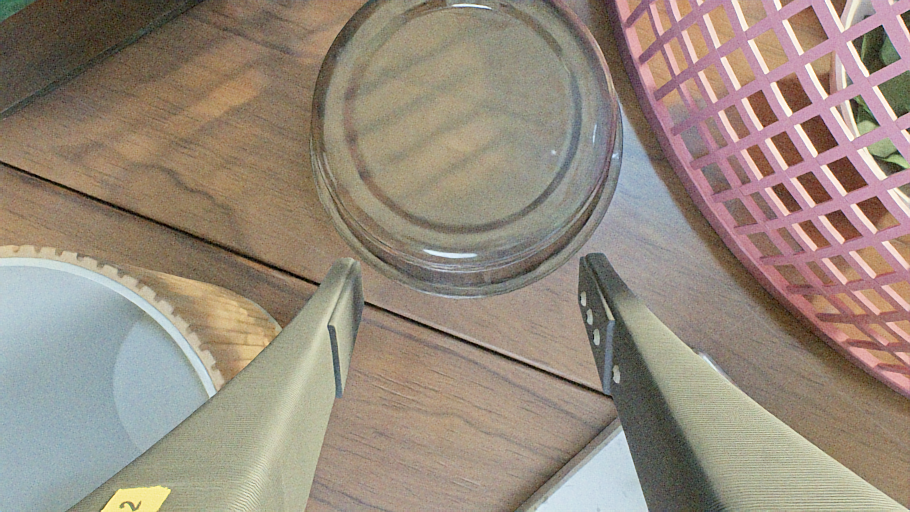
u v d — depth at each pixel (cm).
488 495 26.5
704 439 7.4
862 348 23.9
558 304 26.4
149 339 26.7
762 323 26.1
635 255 26.2
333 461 26.7
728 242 25.5
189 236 27.1
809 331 26.0
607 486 25.1
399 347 26.6
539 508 25.2
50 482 22.4
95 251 27.1
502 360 26.5
